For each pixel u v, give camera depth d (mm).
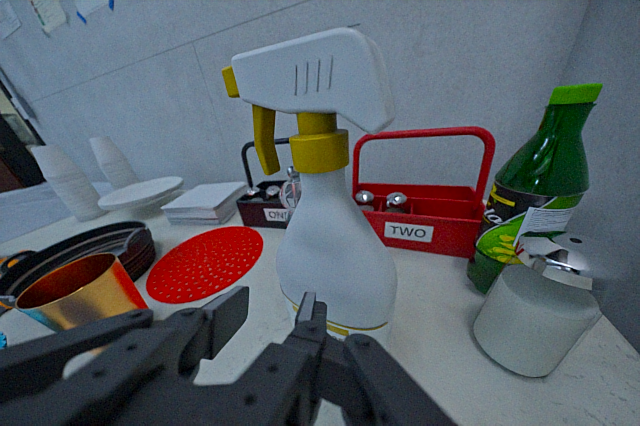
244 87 109
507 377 177
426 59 479
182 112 810
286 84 96
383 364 57
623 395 156
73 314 186
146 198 553
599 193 325
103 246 436
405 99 532
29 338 275
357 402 61
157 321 82
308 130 103
